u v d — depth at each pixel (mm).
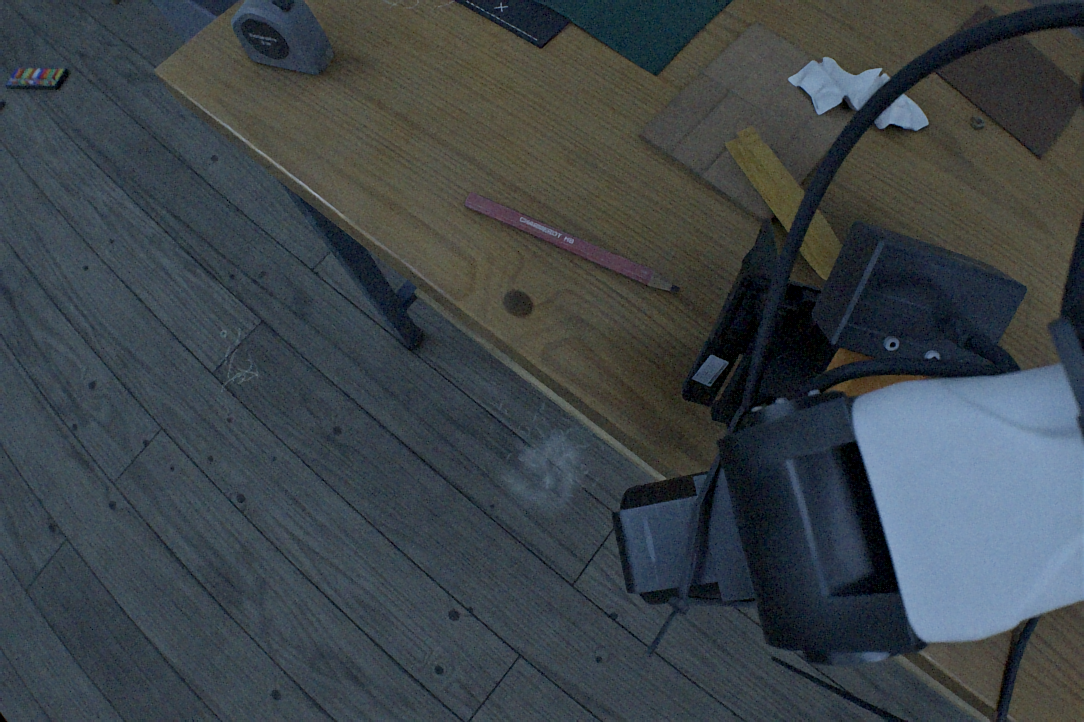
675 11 506
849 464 155
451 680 1024
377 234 430
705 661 1034
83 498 1127
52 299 1284
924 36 503
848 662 153
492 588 1080
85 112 1479
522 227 424
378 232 430
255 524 1116
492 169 449
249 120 468
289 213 1355
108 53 1556
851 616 142
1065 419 105
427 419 1188
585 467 1155
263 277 1298
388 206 438
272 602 1067
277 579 1082
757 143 434
